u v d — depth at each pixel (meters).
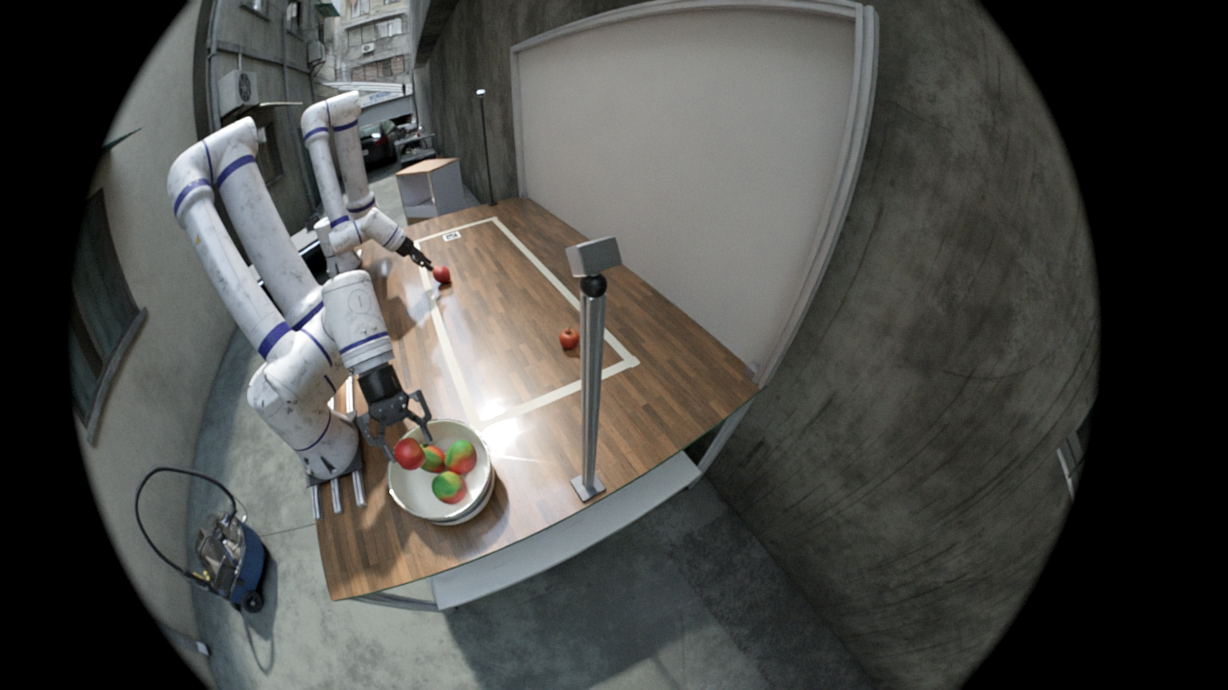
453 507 0.612
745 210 0.744
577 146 1.310
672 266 1.091
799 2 0.292
